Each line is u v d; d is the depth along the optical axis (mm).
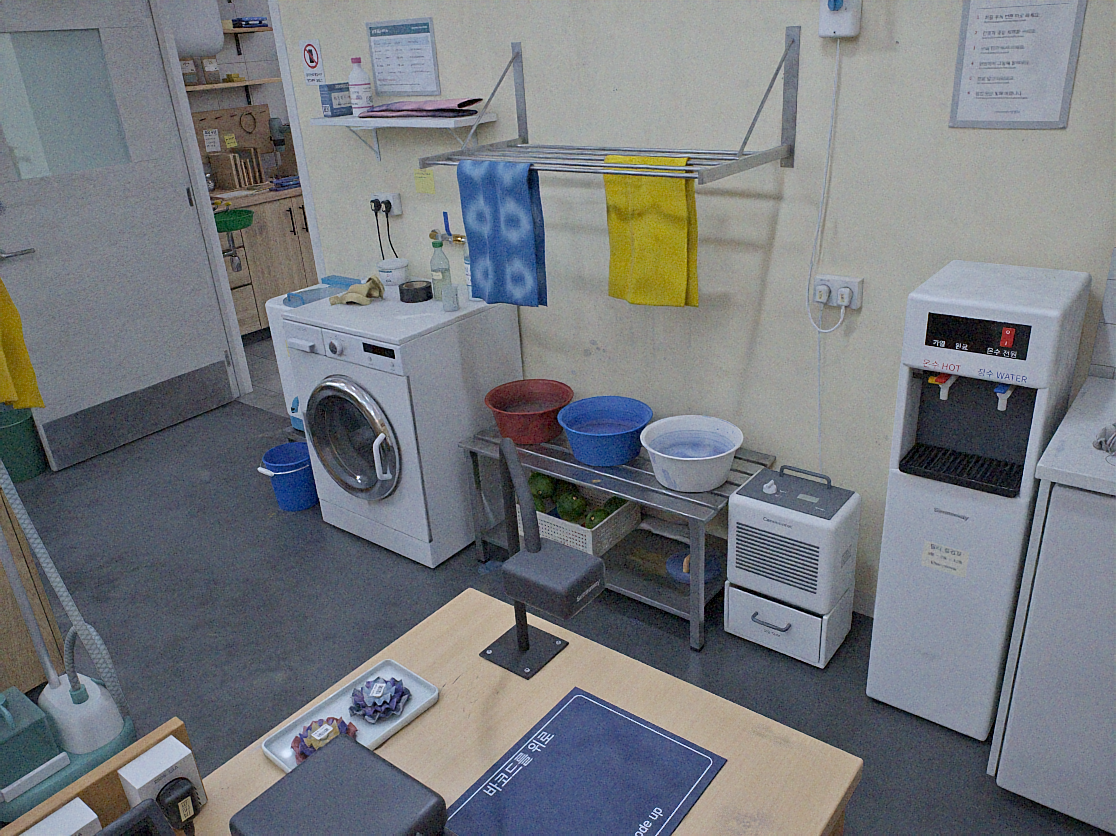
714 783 975
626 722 1065
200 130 5437
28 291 3666
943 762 2115
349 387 2848
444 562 3054
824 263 2331
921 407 2055
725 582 2525
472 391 2965
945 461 2032
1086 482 1613
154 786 886
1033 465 1833
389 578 2984
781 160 2297
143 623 2835
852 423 2450
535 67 2673
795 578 2359
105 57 3730
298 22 3251
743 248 2461
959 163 2040
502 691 1133
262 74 5705
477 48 2783
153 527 3408
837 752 1005
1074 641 1755
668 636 2612
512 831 930
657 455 2444
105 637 2779
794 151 2268
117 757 904
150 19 3886
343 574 3024
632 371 2871
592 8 2481
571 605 814
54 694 2241
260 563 3122
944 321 1832
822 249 2320
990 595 1993
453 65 2869
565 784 983
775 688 2383
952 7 1934
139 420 4171
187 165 4145
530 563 844
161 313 4152
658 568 2730
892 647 2206
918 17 1982
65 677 2300
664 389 2816
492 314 2964
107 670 1967
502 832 930
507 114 2805
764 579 2429
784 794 956
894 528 2081
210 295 4337
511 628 1243
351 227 3493
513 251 2383
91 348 3922
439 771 1016
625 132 2561
